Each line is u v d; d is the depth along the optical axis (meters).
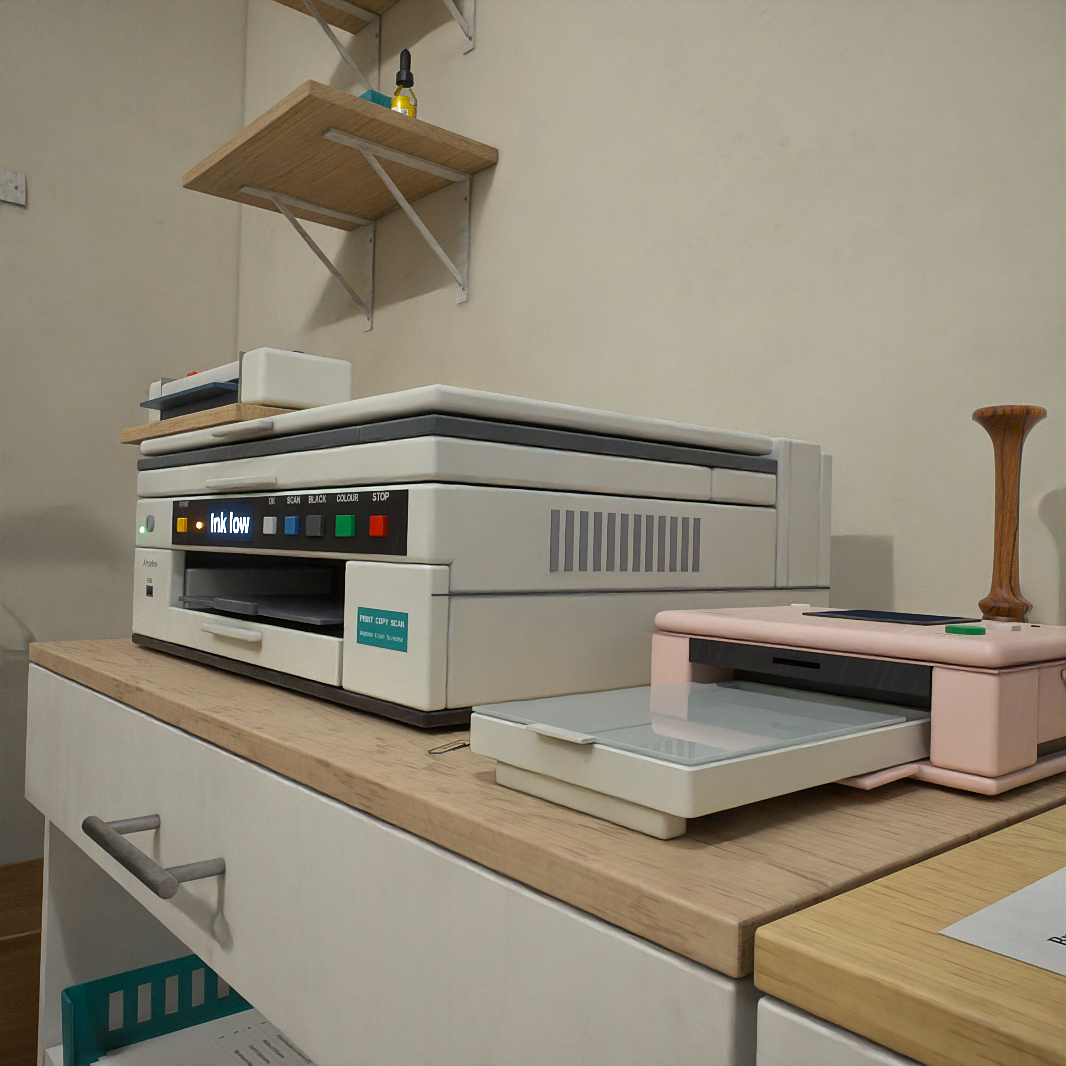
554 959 0.299
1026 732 0.384
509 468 0.499
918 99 0.747
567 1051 0.293
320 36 1.522
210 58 1.704
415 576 0.475
